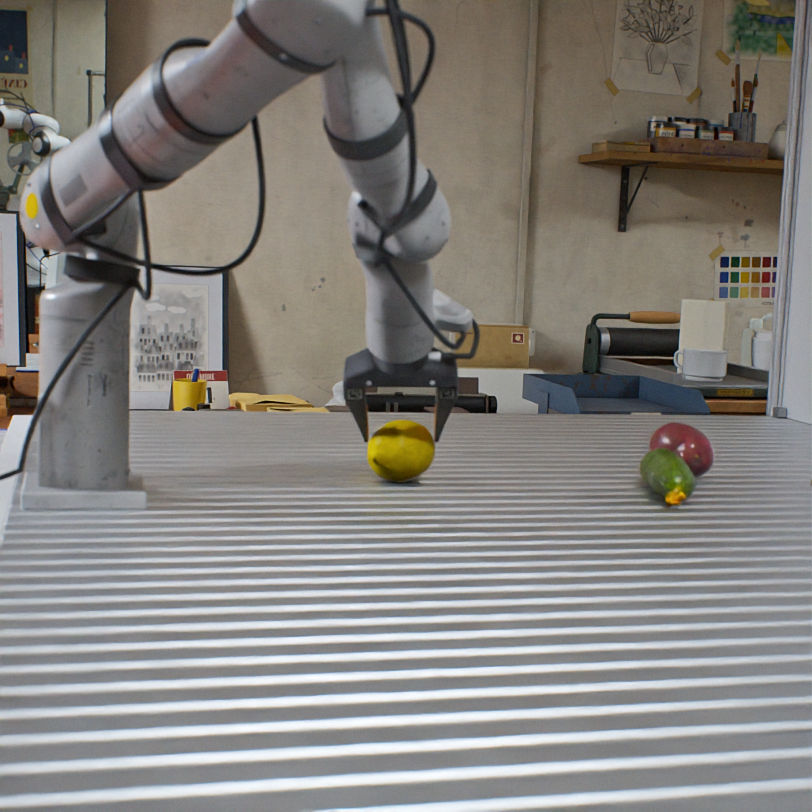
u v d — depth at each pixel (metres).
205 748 0.709
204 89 1.083
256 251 3.167
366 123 1.144
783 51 3.438
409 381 1.446
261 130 3.133
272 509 1.355
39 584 1.029
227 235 3.145
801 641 0.963
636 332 3.274
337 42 1.009
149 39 3.044
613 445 1.918
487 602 1.030
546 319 3.372
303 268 3.200
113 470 1.345
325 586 1.057
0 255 2.923
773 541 1.296
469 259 3.301
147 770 0.677
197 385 2.780
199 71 1.073
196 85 1.084
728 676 0.868
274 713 0.766
